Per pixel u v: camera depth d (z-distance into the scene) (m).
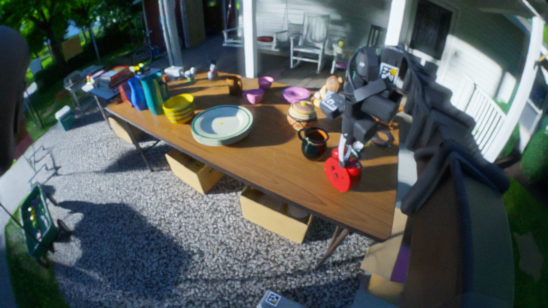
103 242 1.127
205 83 1.240
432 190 0.080
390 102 0.250
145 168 1.696
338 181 0.597
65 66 4.495
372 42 2.783
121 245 1.141
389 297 0.840
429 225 0.073
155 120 0.932
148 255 1.117
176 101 0.898
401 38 2.615
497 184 0.055
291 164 0.707
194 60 4.155
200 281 1.036
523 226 0.882
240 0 3.628
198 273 1.072
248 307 0.939
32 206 0.974
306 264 1.127
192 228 1.296
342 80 0.854
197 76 1.350
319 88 2.884
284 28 3.413
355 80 0.303
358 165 0.526
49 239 0.819
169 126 0.886
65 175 1.594
